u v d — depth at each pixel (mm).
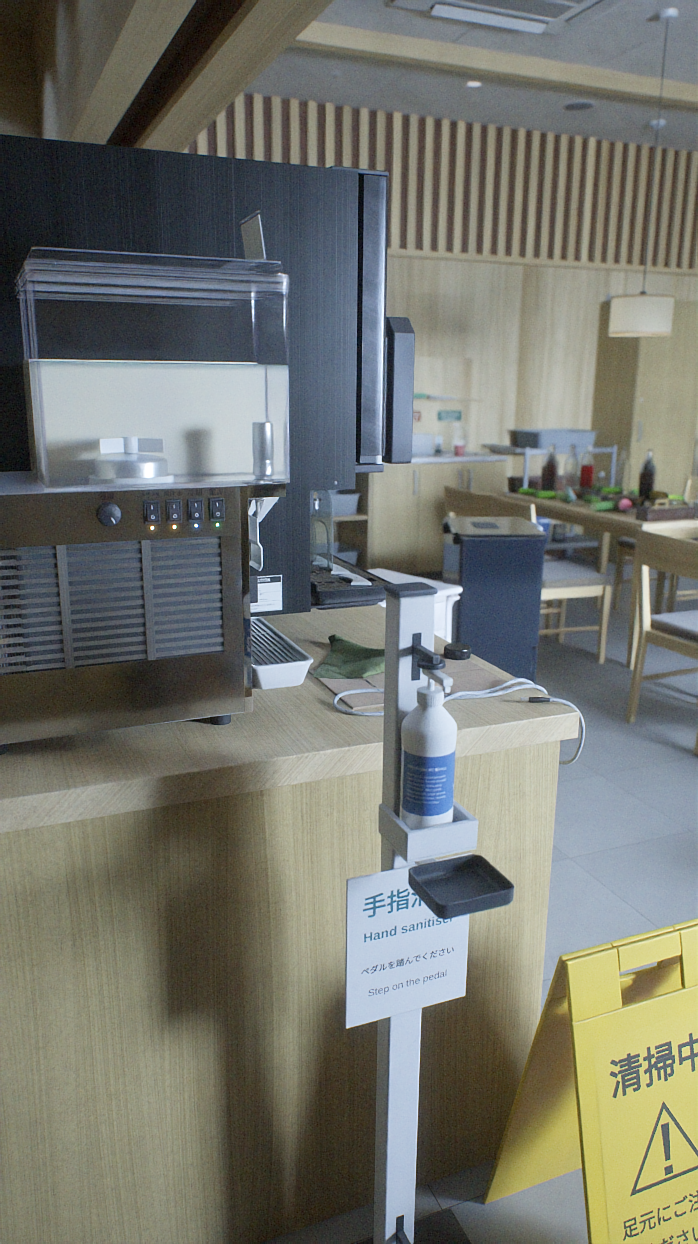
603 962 1264
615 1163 1268
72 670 1247
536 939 1538
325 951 1375
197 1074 1342
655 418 6700
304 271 1577
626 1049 1276
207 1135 1376
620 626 5207
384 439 1767
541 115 5898
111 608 1250
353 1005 1194
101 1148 1310
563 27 4370
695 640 3445
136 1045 1290
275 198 1529
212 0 2315
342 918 1372
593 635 5016
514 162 6266
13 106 3978
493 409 6725
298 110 5614
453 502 4834
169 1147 1355
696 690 4135
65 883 1188
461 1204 1544
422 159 6015
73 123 3089
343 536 6421
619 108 5731
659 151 6645
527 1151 1502
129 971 1256
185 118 2932
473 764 1395
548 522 6716
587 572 4487
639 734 3612
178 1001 1298
